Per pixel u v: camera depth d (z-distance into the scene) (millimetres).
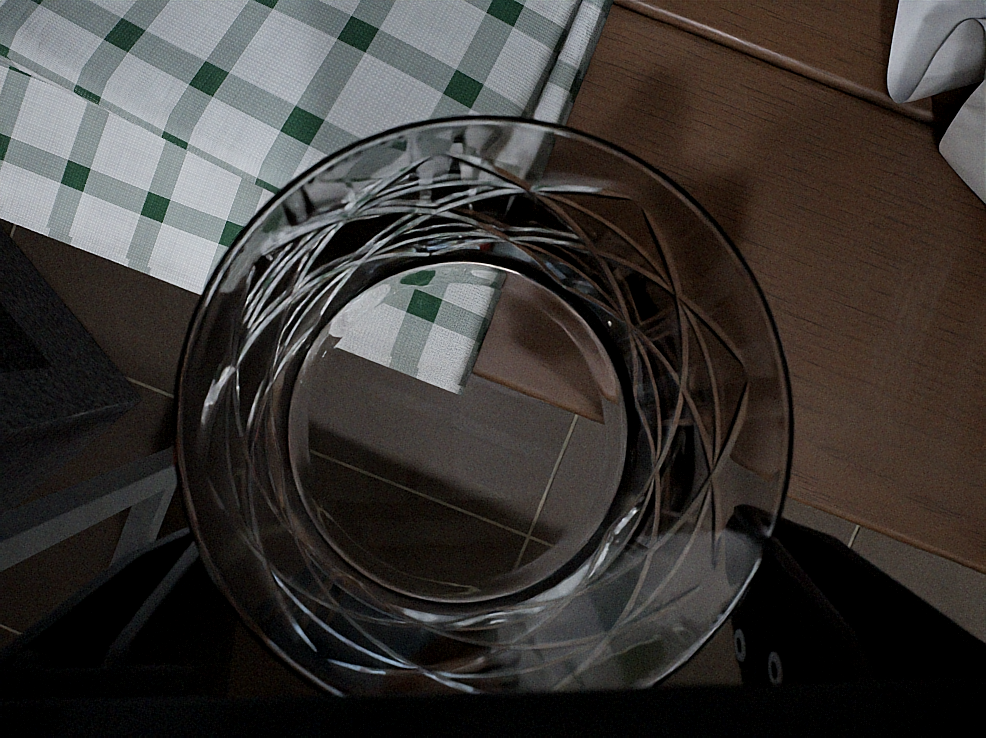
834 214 332
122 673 70
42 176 338
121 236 339
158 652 104
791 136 331
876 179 330
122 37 294
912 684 64
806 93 329
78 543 1299
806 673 104
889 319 334
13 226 1268
